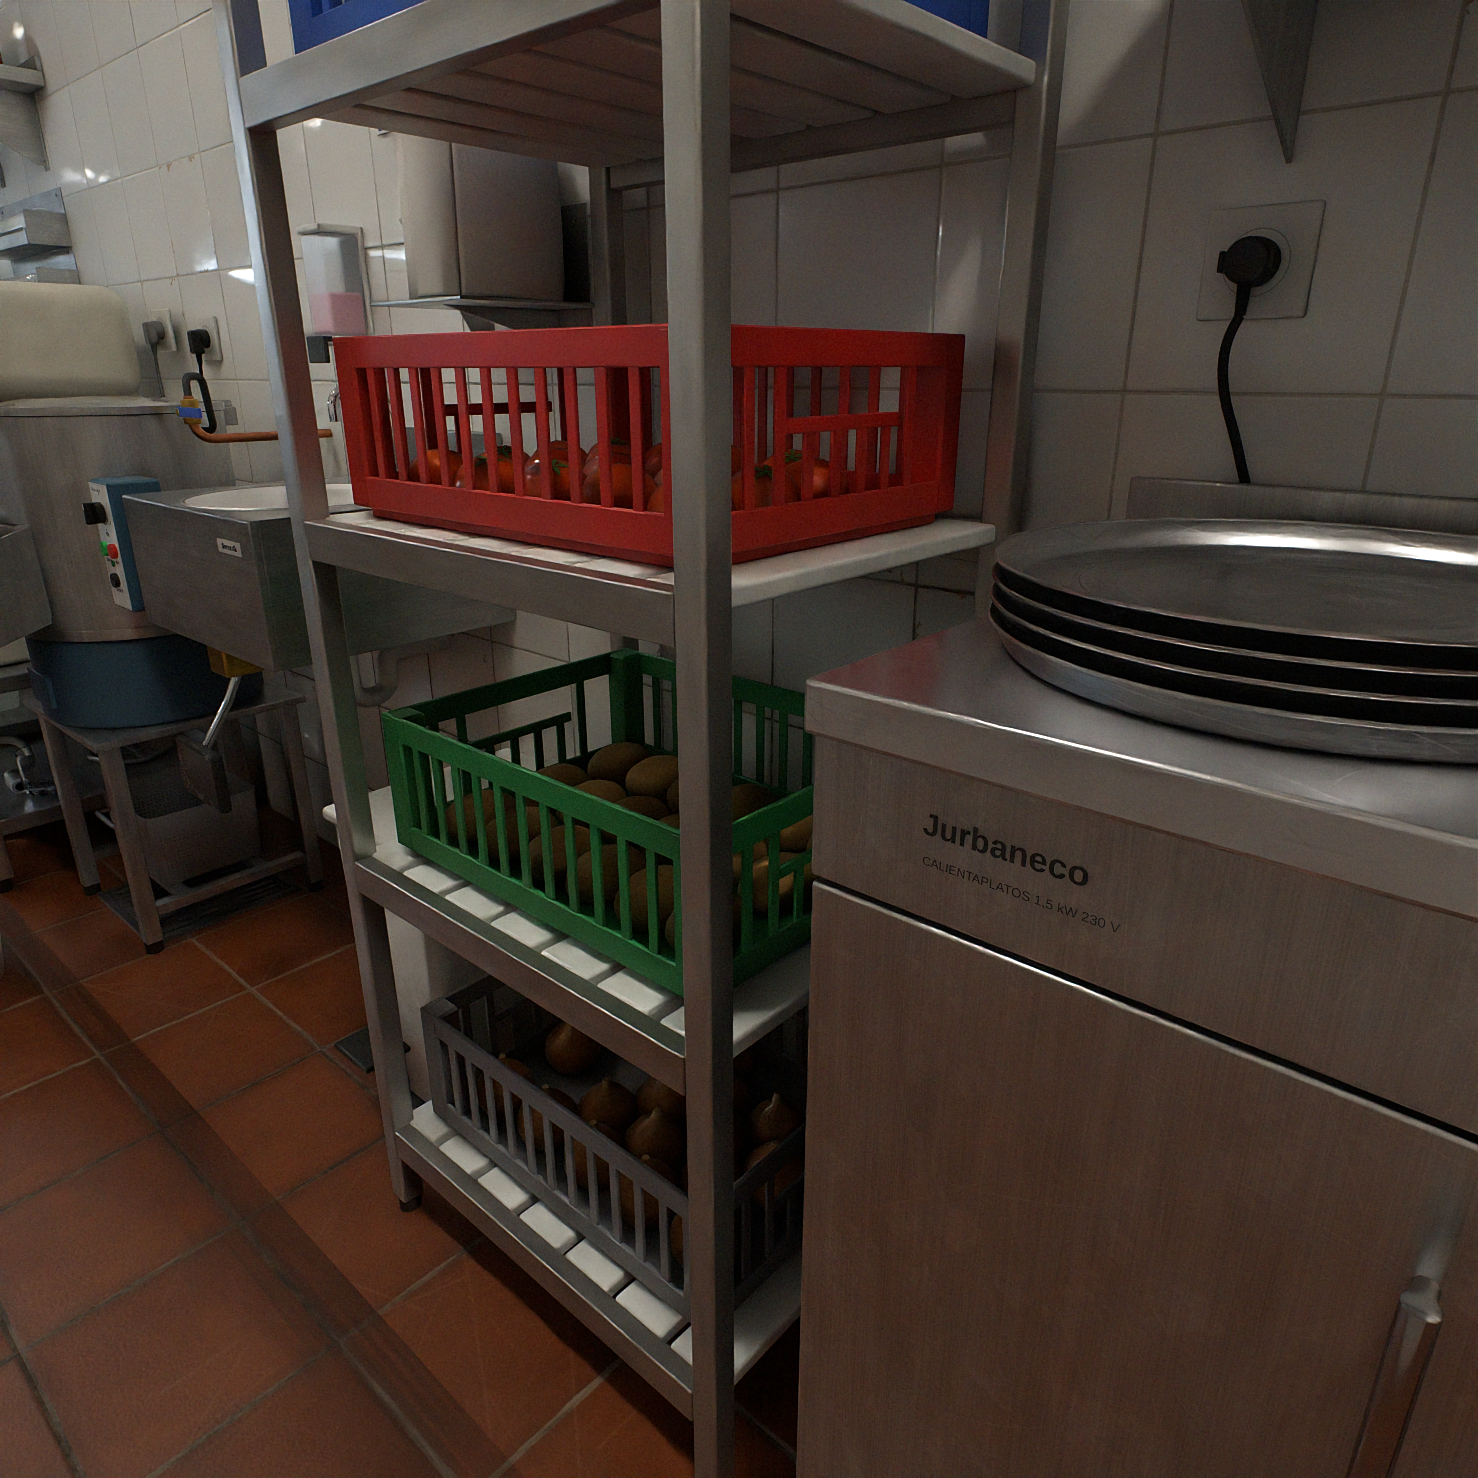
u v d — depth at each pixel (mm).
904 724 553
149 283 2212
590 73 802
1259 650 470
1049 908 536
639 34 708
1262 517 831
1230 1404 541
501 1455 1027
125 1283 1221
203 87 1843
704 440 629
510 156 1164
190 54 1843
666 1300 1016
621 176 1170
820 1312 761
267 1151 1426
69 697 1785
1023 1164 593
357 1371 1113
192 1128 1468
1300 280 792
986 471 955
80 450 1635
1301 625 540
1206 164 822
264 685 2053
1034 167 854
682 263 600
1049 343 944
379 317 1660
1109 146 866
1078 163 886
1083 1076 549
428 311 1568
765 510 764
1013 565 681
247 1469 1014
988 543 963
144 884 1859
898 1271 691
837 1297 743
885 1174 674
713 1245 856
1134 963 511
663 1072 835
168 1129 1468
